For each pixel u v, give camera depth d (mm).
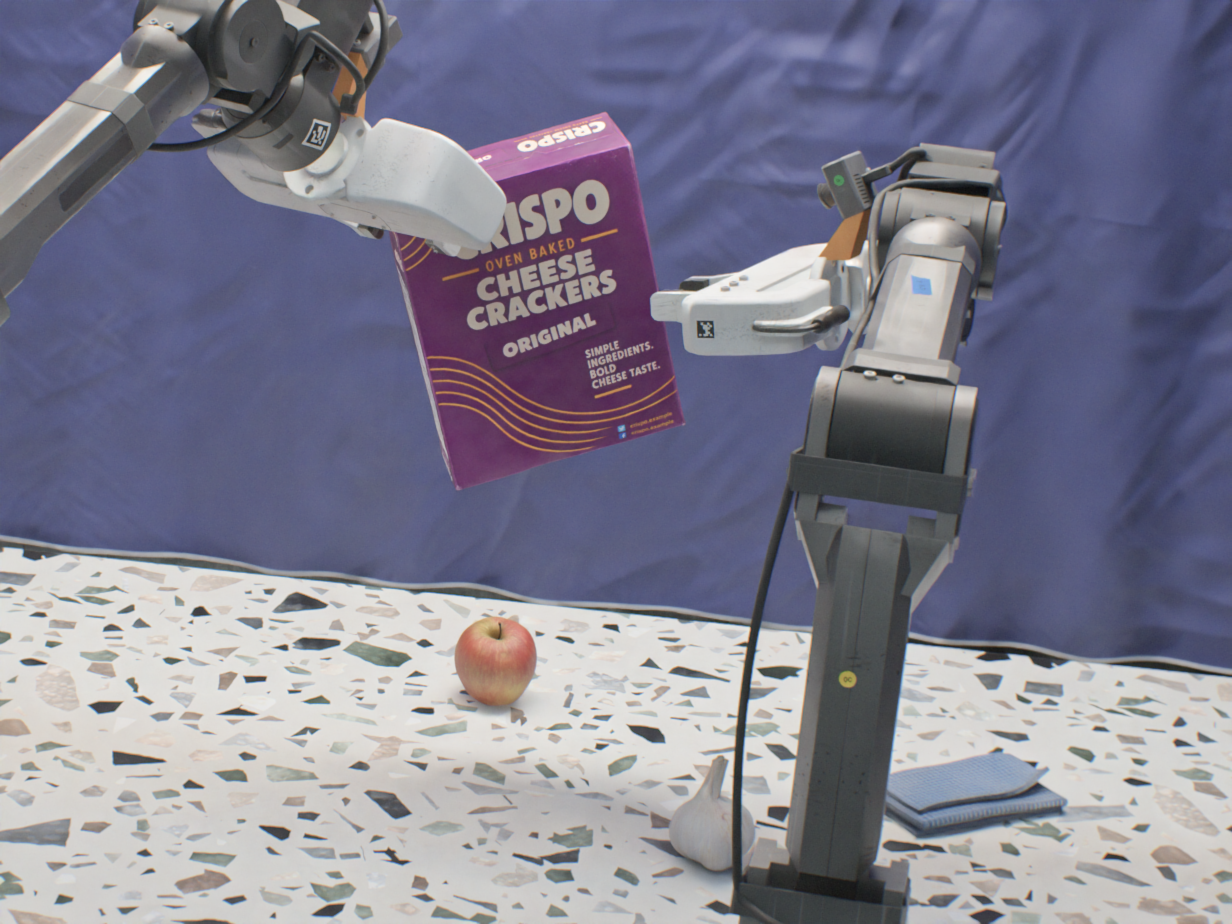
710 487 2532
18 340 2547
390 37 1957
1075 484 2501
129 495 2572
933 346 1696
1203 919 2095
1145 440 2485
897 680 1629
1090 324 2466
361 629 2473
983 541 2523
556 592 2554
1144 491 2499
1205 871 2168
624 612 2959
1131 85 2410
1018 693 2456
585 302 2071
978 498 2512
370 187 1918
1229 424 2483
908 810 2192
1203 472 2500
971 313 1982
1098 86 2418
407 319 2507
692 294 1956
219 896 2010
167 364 2543
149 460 2564
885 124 2437
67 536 2583
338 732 2276
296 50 1853
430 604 2537
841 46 2420
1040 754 2343
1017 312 2470
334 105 1917
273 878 2041
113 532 2582
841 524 1641
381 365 2522
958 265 1815
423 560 2564
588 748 2285
